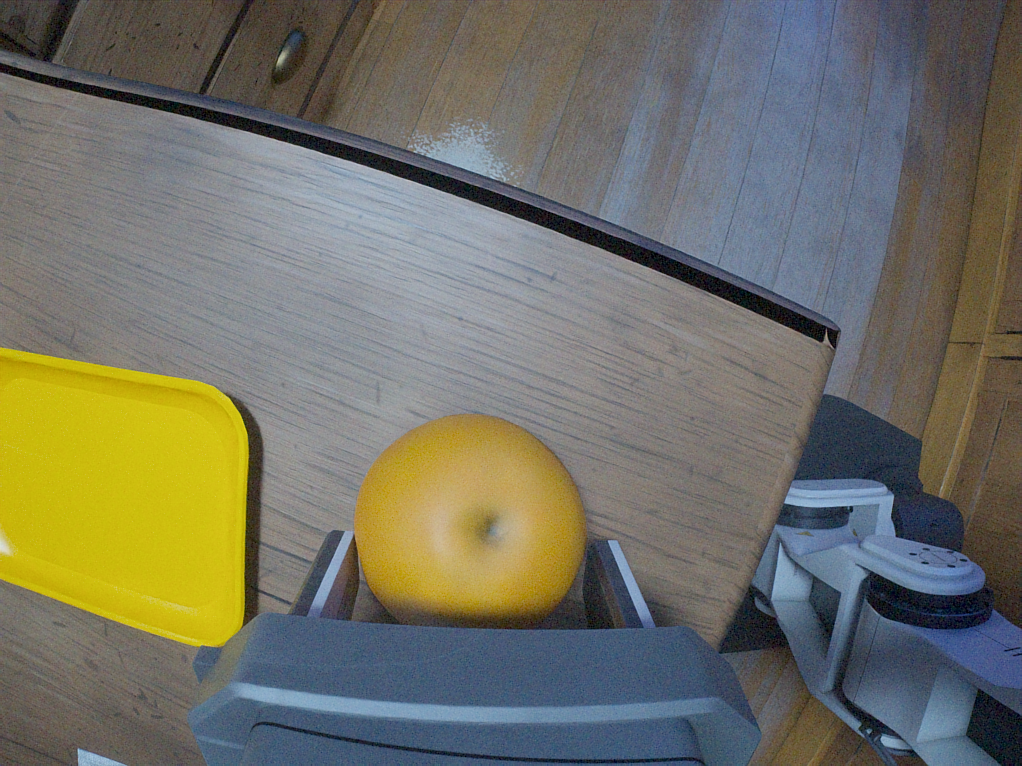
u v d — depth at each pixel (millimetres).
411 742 92
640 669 109
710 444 222
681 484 222
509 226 213
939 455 1055
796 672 1151
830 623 629
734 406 222
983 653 364
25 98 198
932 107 1093
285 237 209
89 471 206
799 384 223
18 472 204
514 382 217
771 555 781
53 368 196
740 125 1074
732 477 223
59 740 216
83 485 206
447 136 1048
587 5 1044
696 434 221
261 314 211
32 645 212
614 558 172
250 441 213
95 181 203
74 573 208
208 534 210
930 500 816
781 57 1069
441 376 215
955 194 1108
